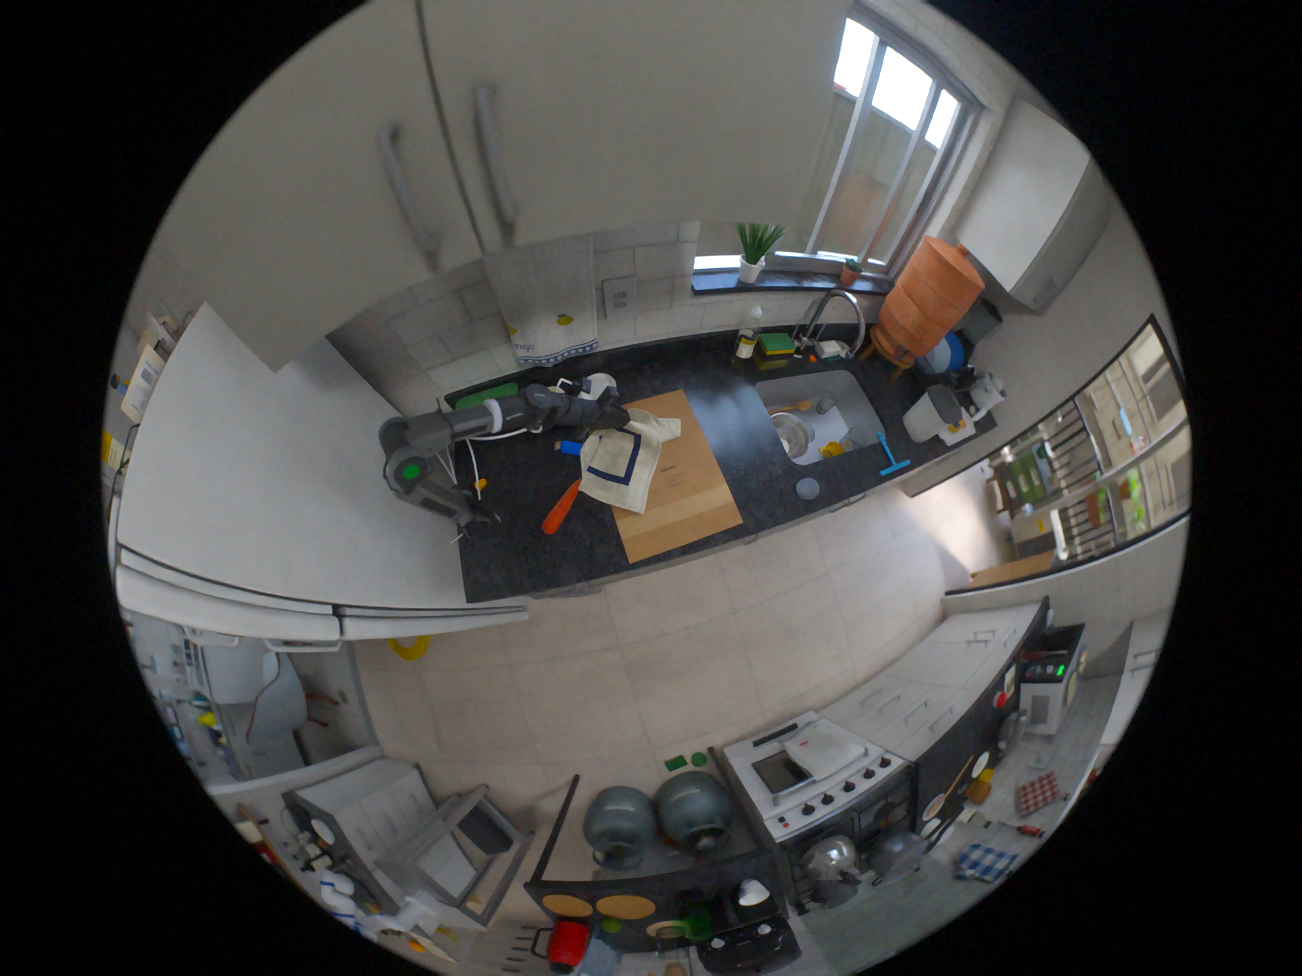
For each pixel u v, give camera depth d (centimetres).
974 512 168.0
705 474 80.5
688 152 19.5
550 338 65.6
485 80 8.4
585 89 11.9
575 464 81.5
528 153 16.5
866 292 78.7
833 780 59.4
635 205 24.4
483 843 67.4
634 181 21.8
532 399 51.9
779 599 151.1
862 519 167.7
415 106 7.7
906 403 93.3
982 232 39.0
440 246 21.5
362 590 44.4
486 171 16.6
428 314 55.5
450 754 108.4
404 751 102.8
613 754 118.1
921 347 72.0
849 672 132.4
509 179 18.2
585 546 73.5
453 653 134.8
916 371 100.3
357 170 9.9
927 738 53.0
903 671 109.1
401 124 8.6
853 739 77.4
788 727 108.2
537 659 137.6
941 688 74.5
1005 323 71.7
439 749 108.6
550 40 6.5
